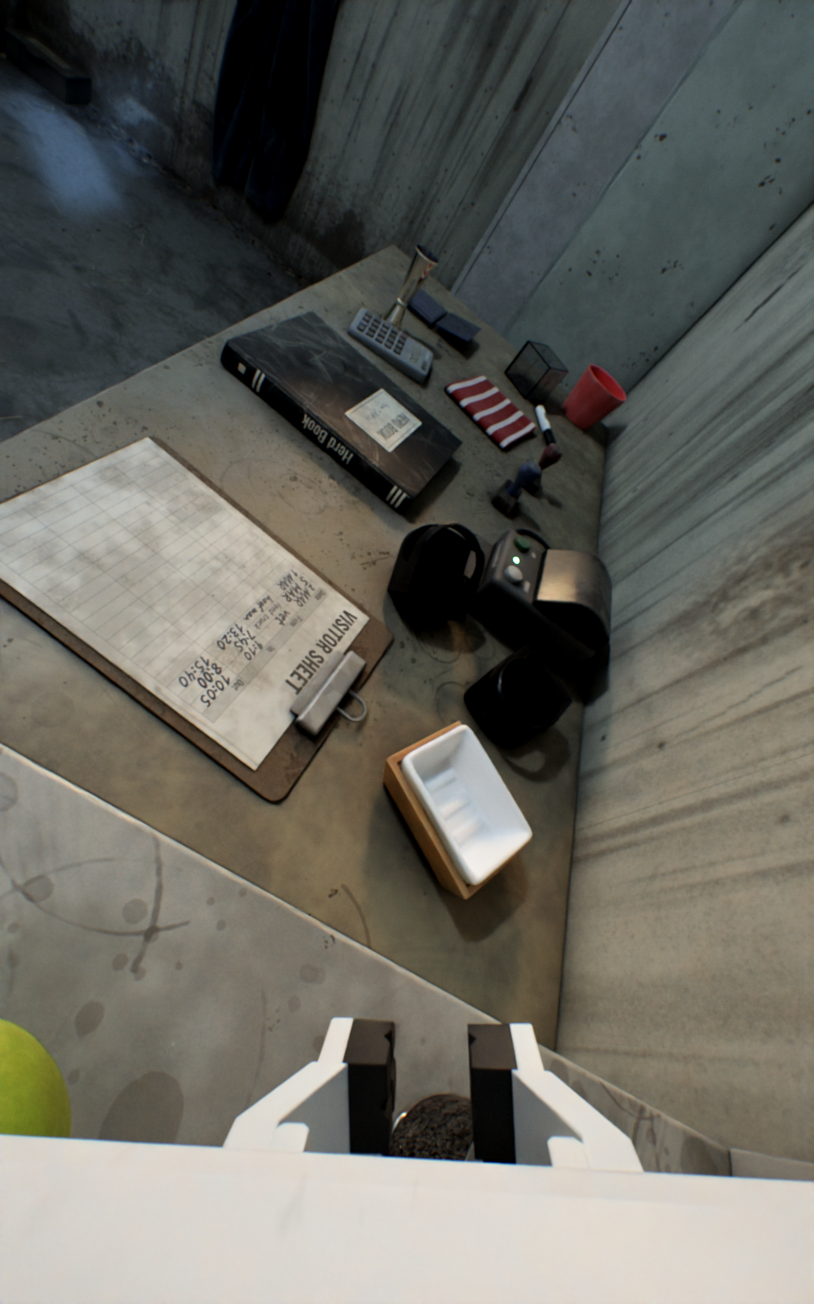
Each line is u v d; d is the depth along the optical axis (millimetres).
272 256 2496
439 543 610
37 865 198
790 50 904
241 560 508
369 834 437
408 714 522
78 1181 75
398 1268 62
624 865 477
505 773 548
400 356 875
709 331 1088
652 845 464
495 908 462
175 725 398
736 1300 58
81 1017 183
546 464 877
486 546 687
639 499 903
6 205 1739
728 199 1044
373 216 2314
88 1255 65
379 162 2185
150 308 1846
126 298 1808
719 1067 325
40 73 2194
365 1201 71
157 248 2052
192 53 2139
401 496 665
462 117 2018
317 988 224
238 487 561
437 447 758
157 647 421
